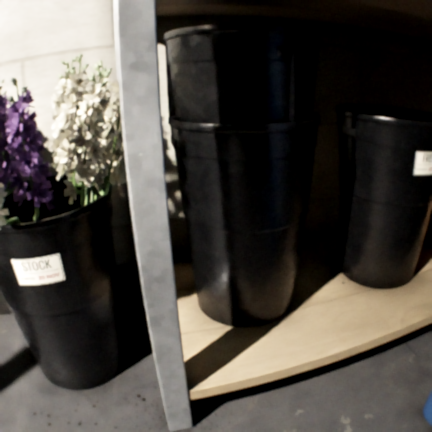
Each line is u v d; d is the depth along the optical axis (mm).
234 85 465
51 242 477
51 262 489
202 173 532
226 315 635
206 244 591
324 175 919
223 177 518
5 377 620
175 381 487
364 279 725
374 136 599
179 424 529
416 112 725
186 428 538
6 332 757
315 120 520
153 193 381
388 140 584
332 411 549
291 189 538
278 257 585
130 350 727
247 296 606
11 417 526
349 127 643
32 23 615
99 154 452
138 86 337
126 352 720
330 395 585
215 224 559
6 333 754
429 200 630
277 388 616
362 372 627
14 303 522
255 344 598
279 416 554
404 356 646
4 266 484
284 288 627
